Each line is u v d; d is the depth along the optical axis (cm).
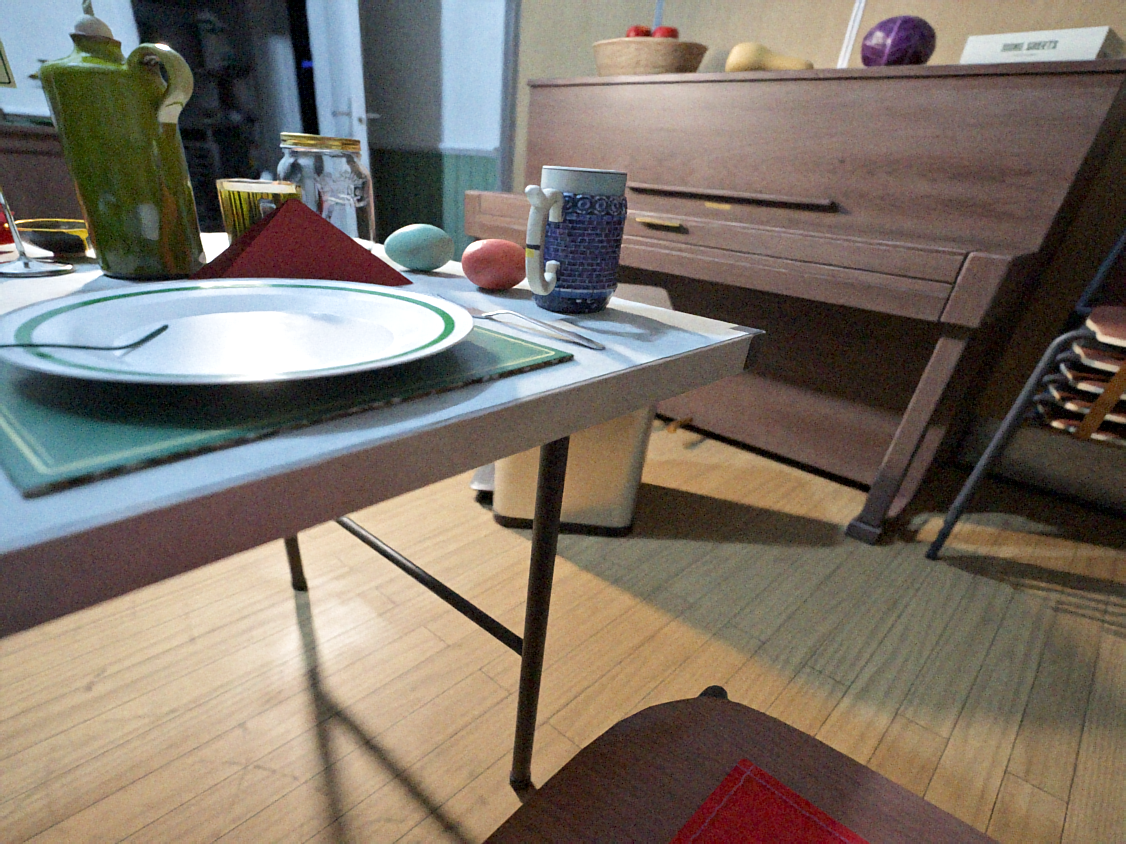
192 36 355.6
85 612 106.0
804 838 38.4
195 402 29.9
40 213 193.5
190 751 83.3
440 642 105.3
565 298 54.1
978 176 124.9
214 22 337.6
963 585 131.4
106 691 91.3
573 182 49.2
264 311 44.9
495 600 116.4
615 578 125.3
